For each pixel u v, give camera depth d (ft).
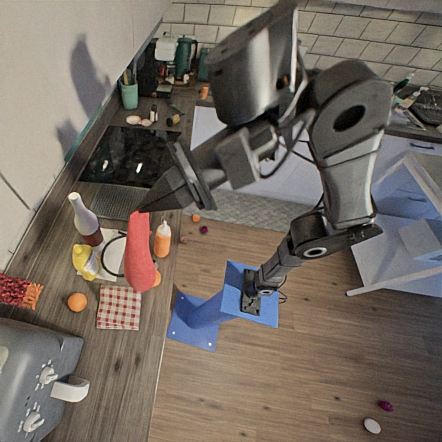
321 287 5.221
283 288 5.240
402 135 3.835
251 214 6.417
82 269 1.933
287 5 0.372
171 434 3.848
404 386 4.038
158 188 0.767
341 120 0.520
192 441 3.781
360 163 0.583
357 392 4.039
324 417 3.861
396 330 4.615
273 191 6.247
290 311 4.947
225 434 3.815
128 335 2.006
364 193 0.679
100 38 0.906
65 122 0.789
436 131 3.803
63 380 1.559
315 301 5.045
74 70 0.764
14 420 0.971
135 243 1.192
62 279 2.298
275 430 3.804
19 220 0.651
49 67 0.624
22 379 1.021
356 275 5.360
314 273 5.421
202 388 4.229
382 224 5.295
